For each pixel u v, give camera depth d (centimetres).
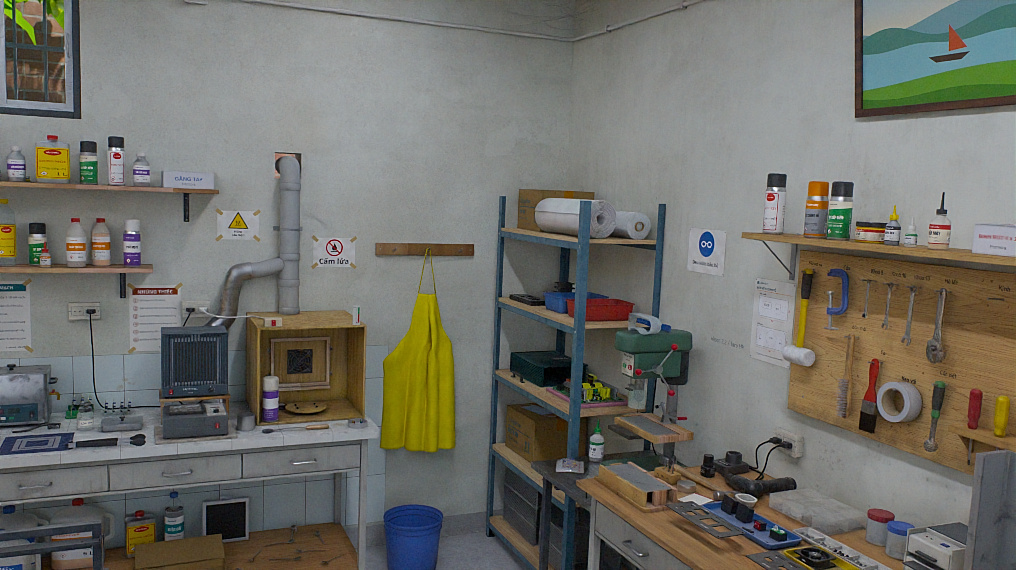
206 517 377.3
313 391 390.2
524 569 405.1
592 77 416.4
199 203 371.6
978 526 191.2
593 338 417.6
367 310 408.4
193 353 346.6
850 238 264.5
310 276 395.3
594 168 415.3
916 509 242.6
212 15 364.3
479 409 439.2
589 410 359.2
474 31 412.6
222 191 374.9
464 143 417.7
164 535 383.1
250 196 379.9
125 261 349.7
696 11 337.5
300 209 389.6
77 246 339.8
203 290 376.9
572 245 351.6
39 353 353.7
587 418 424.0
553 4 427.6
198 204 371.5
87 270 339.1
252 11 370.6
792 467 289.2
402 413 419.2
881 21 247.1
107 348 364.0
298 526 403.1
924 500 240.1
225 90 370.2
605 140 405.1
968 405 217.7
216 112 369.8
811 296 276.2
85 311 355.8
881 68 249.2
